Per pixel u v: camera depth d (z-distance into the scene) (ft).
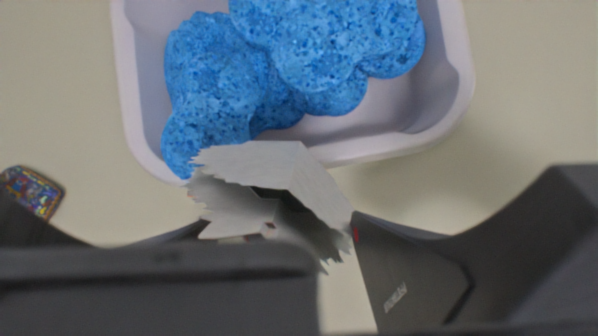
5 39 1.687
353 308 1.442
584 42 1.430
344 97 1.294
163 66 1.342
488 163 1.432
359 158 1.063
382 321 0.382
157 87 1.275
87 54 1.639
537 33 1.450
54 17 1.670
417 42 1.141
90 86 1.626
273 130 1.521
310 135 1.497
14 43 1.680
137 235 1.553
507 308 0.176
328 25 1.027
